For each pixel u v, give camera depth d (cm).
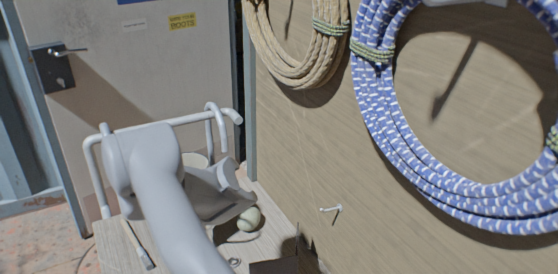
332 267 90.8
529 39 40.0
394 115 56.9
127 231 100.1
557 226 38.0
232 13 214.1
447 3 37.5
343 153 75.4
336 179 80.0
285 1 81.1
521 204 41.0
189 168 52.0
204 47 209.5
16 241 202.6
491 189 43.5
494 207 44.0
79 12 159.4
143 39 183.4
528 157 43.1
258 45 88.8
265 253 96.9
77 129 178.1
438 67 50.9
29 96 197.0
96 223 103.8
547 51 38.8
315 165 86.4
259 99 105.3
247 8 88.6
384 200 67.6
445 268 58.5
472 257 53.4
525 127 42.6
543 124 40.8
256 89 105.5
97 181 105.6
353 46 57.6
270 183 112.7
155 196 33.2
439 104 52.2
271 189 113.1
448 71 49.6
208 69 217.2
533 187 39.3
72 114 173.8
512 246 47.5
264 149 110.6
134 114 195.6
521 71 41.5
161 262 93.3
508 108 43.8
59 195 226.0
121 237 99.8
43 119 166.2
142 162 36.6
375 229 72.0
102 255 94.6
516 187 40.7
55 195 224.8
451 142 51.9
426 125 55.1
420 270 63.6
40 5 148.8
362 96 60.6
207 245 29.3
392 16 52.5
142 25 180.3
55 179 224.3
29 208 220.7
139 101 194.8
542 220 39.5
